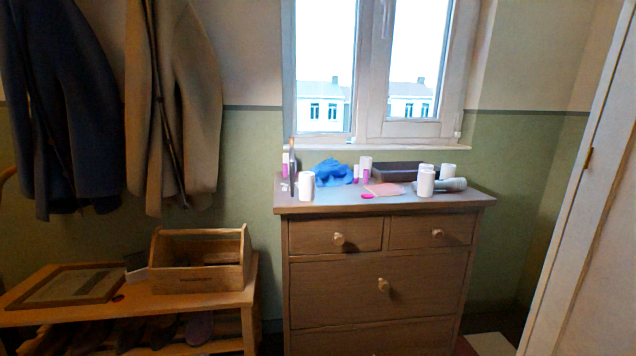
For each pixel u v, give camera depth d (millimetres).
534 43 1082
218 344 944
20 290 900
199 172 888
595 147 588
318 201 743
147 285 936
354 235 782
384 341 923
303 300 824
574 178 630
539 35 1076
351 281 829
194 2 882
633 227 533
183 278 880
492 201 790
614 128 553
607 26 1038
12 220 1001
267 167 1078
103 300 845
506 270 1422
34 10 725
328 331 873
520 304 1434
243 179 1079
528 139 1208
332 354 906
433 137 1215
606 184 569
